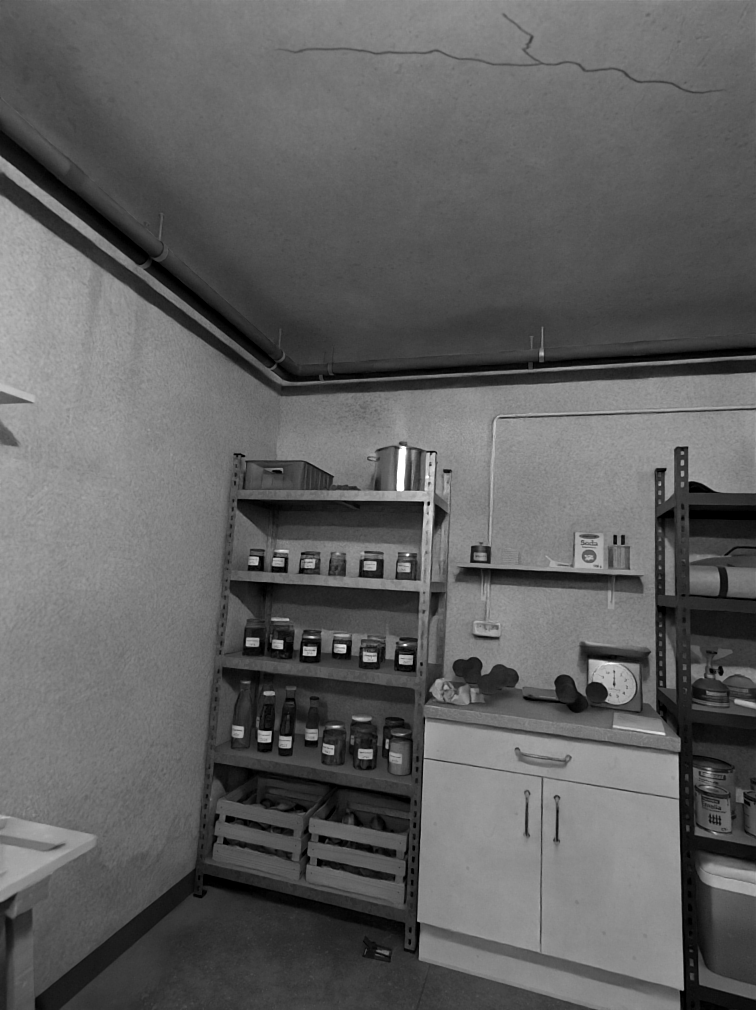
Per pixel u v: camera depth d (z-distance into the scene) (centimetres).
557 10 104.3
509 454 251.4
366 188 152.9
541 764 184.3
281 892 229.1
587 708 205.7
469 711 190.2
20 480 148.8
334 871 210.6
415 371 248.4
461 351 255.9
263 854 219.7
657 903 170.4
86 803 172.7
